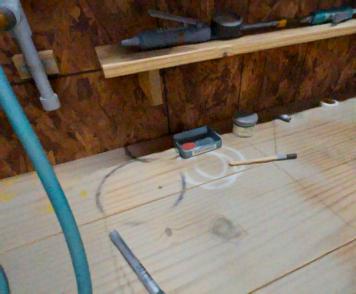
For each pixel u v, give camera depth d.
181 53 0.352
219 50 0.372
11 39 0.373
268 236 0.346
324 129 0.567
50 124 0.468
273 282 0.295
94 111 0.487
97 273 0.316
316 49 0.624
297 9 0.538
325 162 0.470
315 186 0.420
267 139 0.547
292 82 0.656
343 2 0.575
